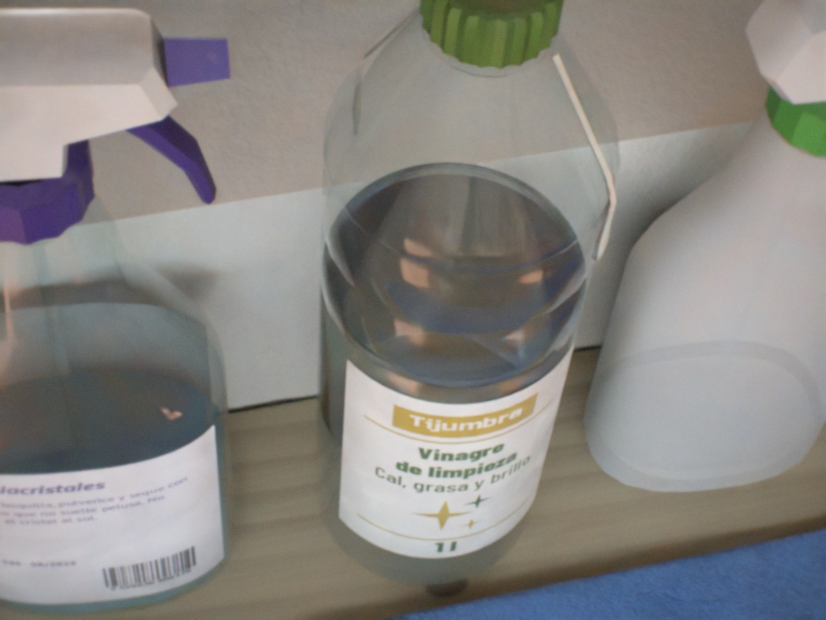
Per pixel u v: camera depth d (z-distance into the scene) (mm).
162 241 572
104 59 412
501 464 562
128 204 560
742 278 552
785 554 642
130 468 533
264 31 603
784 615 629
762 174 526
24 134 422
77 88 410
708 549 650
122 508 553
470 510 583
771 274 550
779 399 608
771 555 641
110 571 590
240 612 625
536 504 656
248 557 637
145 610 623
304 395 678
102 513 554
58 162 433
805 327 570
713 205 551
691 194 569
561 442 671
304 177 570
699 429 619
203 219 567
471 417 528
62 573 587
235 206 565
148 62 414
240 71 593
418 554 608
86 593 602
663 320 572
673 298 565
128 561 586
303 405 673
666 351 581
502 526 608
